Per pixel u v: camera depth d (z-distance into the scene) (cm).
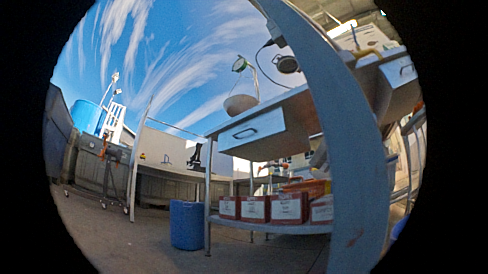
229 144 82.9
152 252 54.4
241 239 106.9
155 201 229.5
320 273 31.0
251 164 125.5
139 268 31.6
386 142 96.3
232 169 231.6
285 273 40.6
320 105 30.1
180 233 75.7
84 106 299.0
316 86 31.9
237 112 118.5
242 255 70.0
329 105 28.2
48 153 39.1
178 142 291.5
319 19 176.0
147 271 32.0
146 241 68.4
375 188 15.6
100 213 83.1
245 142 74.4
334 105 27.2
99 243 32.4
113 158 185.5
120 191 180.5
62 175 86.6
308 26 37.7
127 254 39.3
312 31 36.0
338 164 23.5
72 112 261.7
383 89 34.5
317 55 33.2
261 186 498.5
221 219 69.6
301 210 46.6
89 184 134.6
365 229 13.7
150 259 44.8
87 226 40.6
